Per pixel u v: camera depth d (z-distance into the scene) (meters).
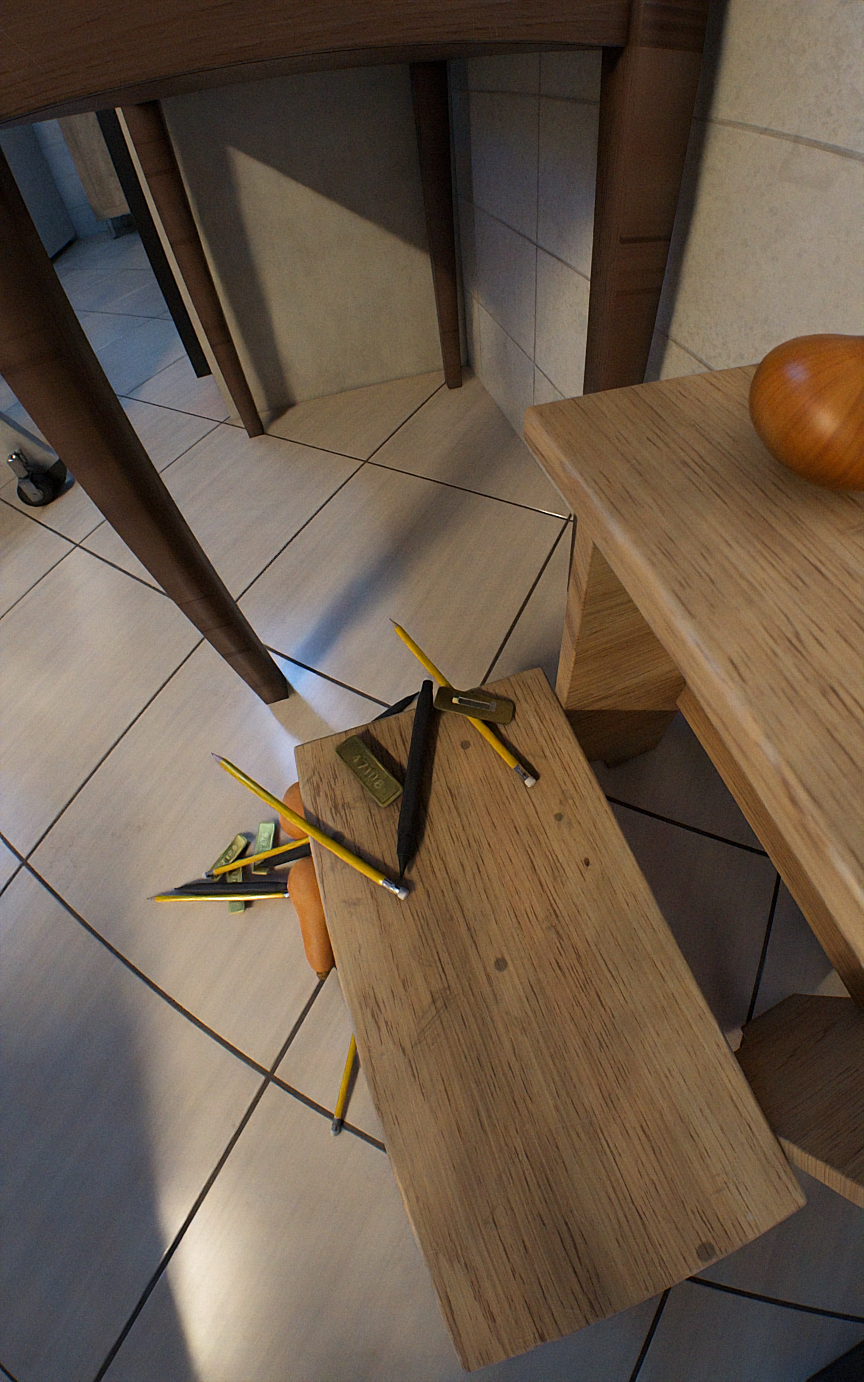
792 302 0.342
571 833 0.336
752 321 0.385
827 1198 0.302
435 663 0.706
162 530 0.410
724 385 0.246
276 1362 0.217
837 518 0.183
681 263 0.439
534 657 0.712
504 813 0.346
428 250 1.009
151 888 0.498
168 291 0.883
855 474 0.168
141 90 0.282
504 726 0.389
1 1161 0.289
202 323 0.854
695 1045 0.246
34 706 0.641
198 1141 0.339
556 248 0.650
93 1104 0.345
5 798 0.548
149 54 0.201
